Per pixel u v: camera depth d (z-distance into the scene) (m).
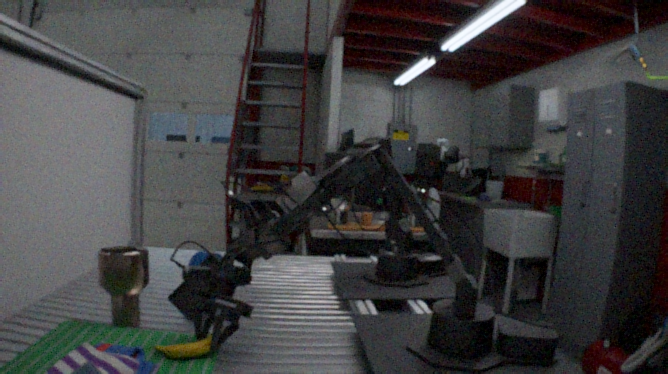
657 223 1.957
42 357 0.589
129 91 1.381
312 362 0.733
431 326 0.707
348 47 3.891
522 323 0.699
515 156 3.928
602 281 2.012
